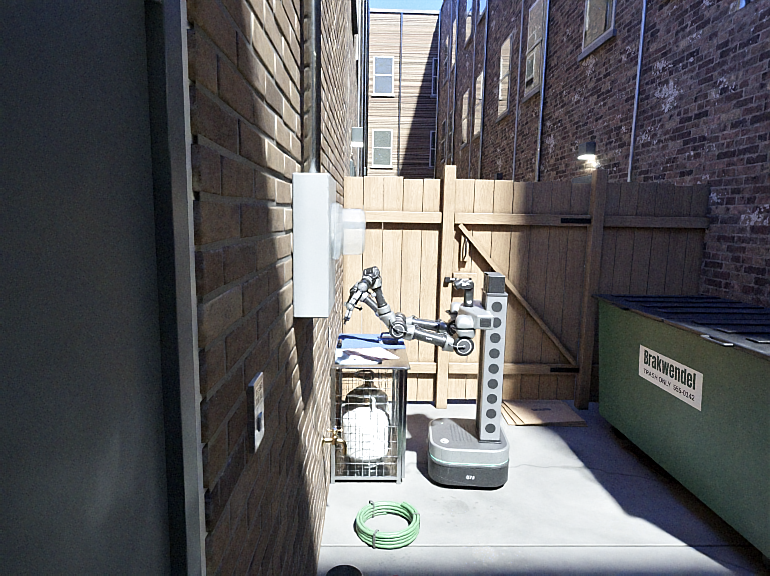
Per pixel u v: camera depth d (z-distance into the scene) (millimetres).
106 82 426
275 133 1115
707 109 4354
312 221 1353
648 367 3053
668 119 4922
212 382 682
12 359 318
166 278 540
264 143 990
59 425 367
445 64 19686
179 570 590
